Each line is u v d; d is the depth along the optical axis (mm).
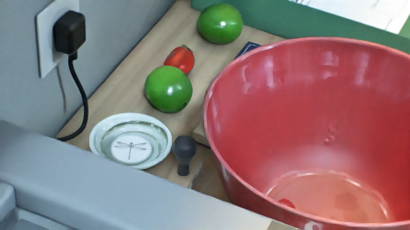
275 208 815
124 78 1165
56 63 1016
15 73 945
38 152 712
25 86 975
